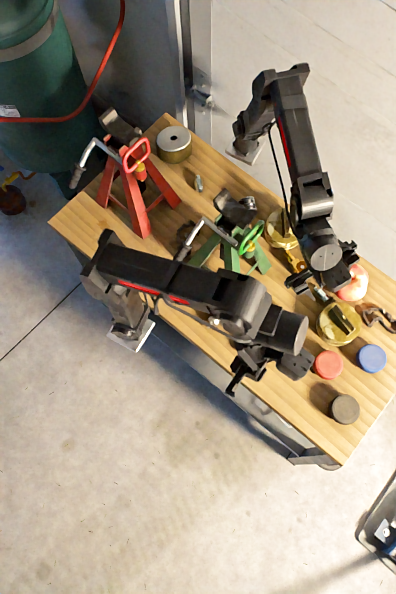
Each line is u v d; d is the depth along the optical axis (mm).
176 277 701
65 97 1587
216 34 1243
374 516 1698
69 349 1837
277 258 1266
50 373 1807
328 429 1136
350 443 1128
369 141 1163
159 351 1848
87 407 1774
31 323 1863
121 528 1657
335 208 1459
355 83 1064
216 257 1260
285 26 1078
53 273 1928
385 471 1747
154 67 1647
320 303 1232
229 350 1184
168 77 1634
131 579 1614
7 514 1660
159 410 1780
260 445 1756
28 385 1791
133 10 1497
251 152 1338
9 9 1296
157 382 1811
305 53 1095
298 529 1677
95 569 1619
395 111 1050
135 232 1267
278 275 1251
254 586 1621
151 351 1847
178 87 1462
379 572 1650
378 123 1104
